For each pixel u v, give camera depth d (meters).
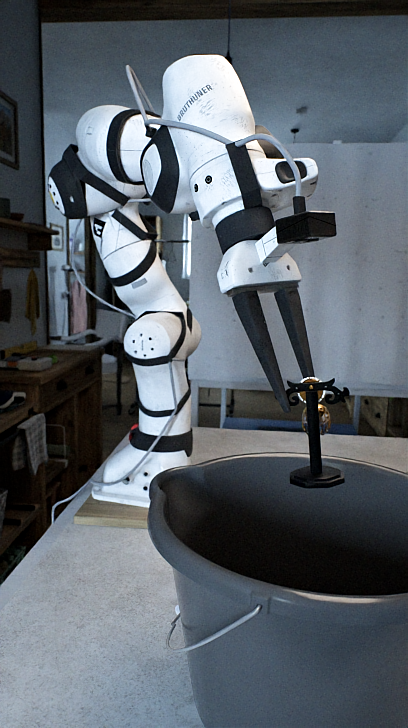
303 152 2.088
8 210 2.368
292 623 0.417
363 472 0.681
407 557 0.628
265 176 0.531
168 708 0.588
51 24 3.435
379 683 0.434
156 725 0.566
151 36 3.568
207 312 2.267
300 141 6.163
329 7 2.738
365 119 5.264
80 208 0.952
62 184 0.924
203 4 2.748
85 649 0.678
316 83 4.338
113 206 0.987
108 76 4.307
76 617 0.740
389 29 3.380
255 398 5.610
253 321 0.526
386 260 2.115
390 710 0.450
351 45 3.624
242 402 5.413
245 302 0.526
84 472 3.037
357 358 2.205
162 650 0.679
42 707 0.585
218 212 0.549
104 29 3.485
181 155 0.575
